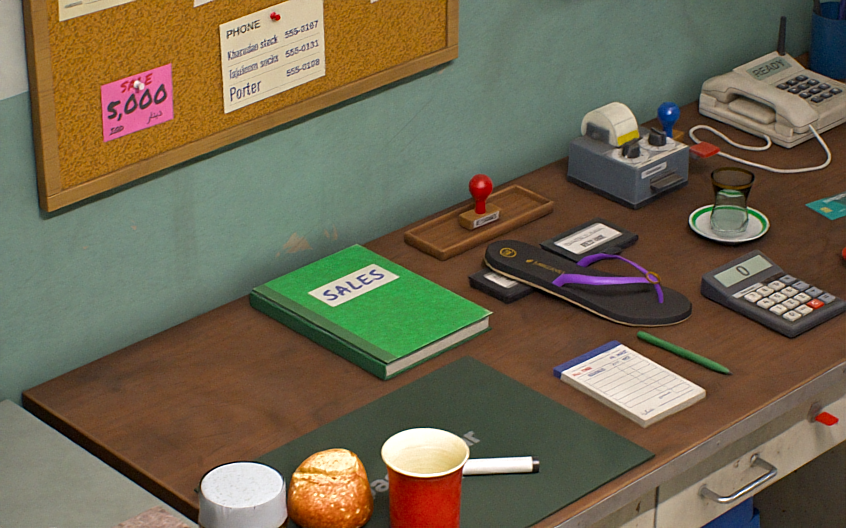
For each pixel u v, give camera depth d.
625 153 3.110
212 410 2.664
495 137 3.145
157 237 2.769
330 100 2.863
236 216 2.850
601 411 2.665
